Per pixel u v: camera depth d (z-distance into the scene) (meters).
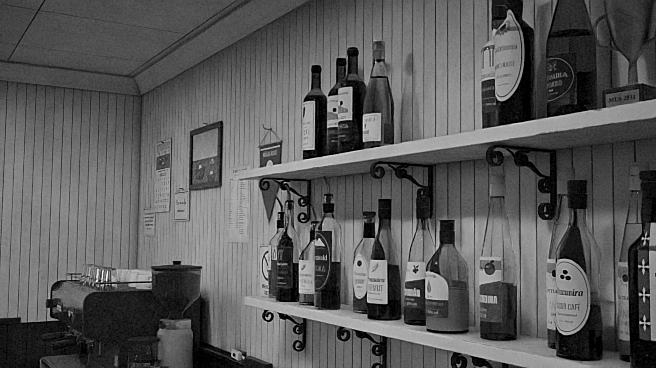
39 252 3.630
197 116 3.168
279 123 2.461
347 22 2.102
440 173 1.705
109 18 2.811
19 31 3.007
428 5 1.773
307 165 1.883
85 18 2.813
